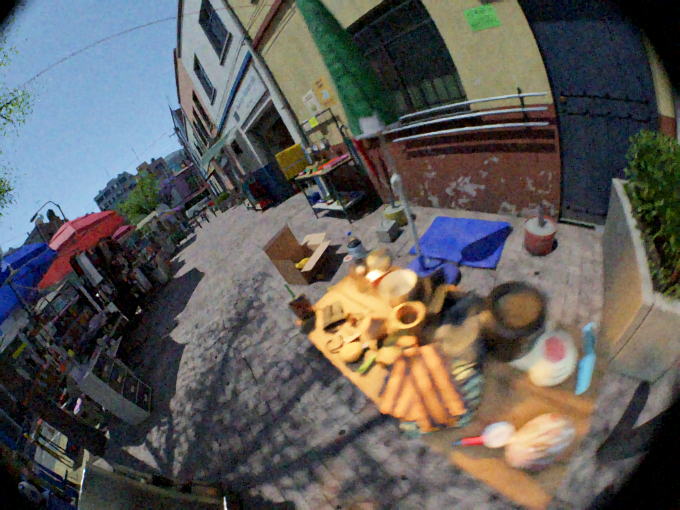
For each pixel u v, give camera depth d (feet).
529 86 2.511
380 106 2.739
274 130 18.613
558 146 2.742
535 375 0.893
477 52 2.929
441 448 0.926
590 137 1.912
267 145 18.614
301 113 9.797
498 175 4.700
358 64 2.470
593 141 1.891
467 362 1.269
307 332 2.547
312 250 8.387
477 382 1.121
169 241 30.328
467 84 3.764
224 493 1.922
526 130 3.265
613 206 1.651
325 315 2.559
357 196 9.772
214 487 1.951
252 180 19.247
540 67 1.969
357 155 8.348
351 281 2.979
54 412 2.233
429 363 1.385
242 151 20.311
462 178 5.798
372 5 3.639
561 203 3.498
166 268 20.446
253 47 8.090
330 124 8.892
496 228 4.978
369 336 1.899
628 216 1.043
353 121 3.032
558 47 1.308
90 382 3.327
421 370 1.386
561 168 3.066
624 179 1.424
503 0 1.391
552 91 2.185
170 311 11.210
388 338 1.835
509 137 3.784
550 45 1.443
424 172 6.887
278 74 8.788
